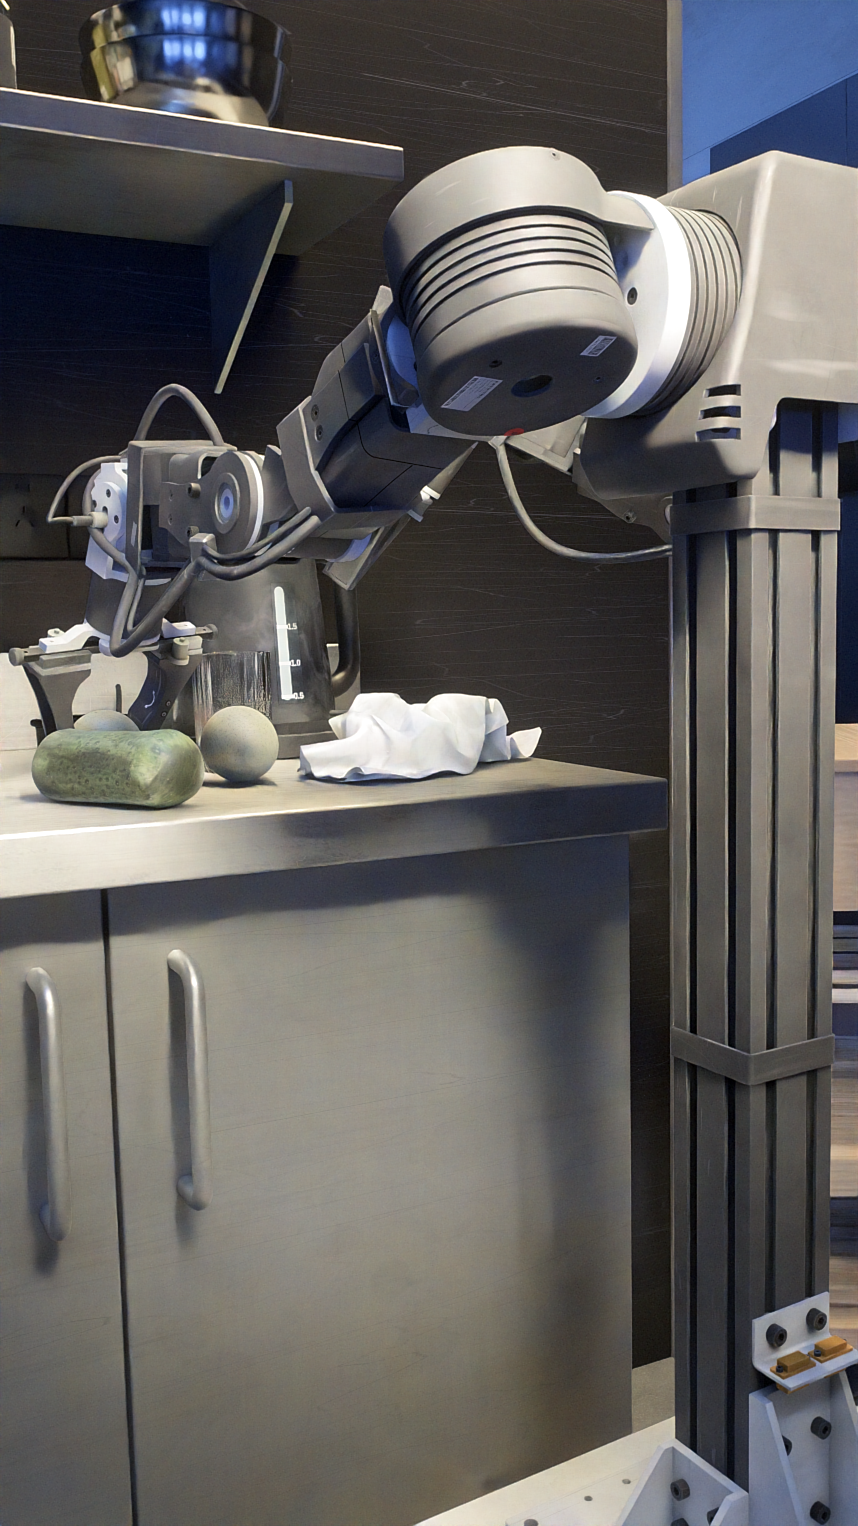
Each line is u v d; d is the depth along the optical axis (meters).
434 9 1.550
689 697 0.729
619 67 1.664
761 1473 0.719
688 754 0.728
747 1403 0.724
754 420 0.635
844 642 2.784
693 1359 0.770
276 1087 0.963
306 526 0.716
